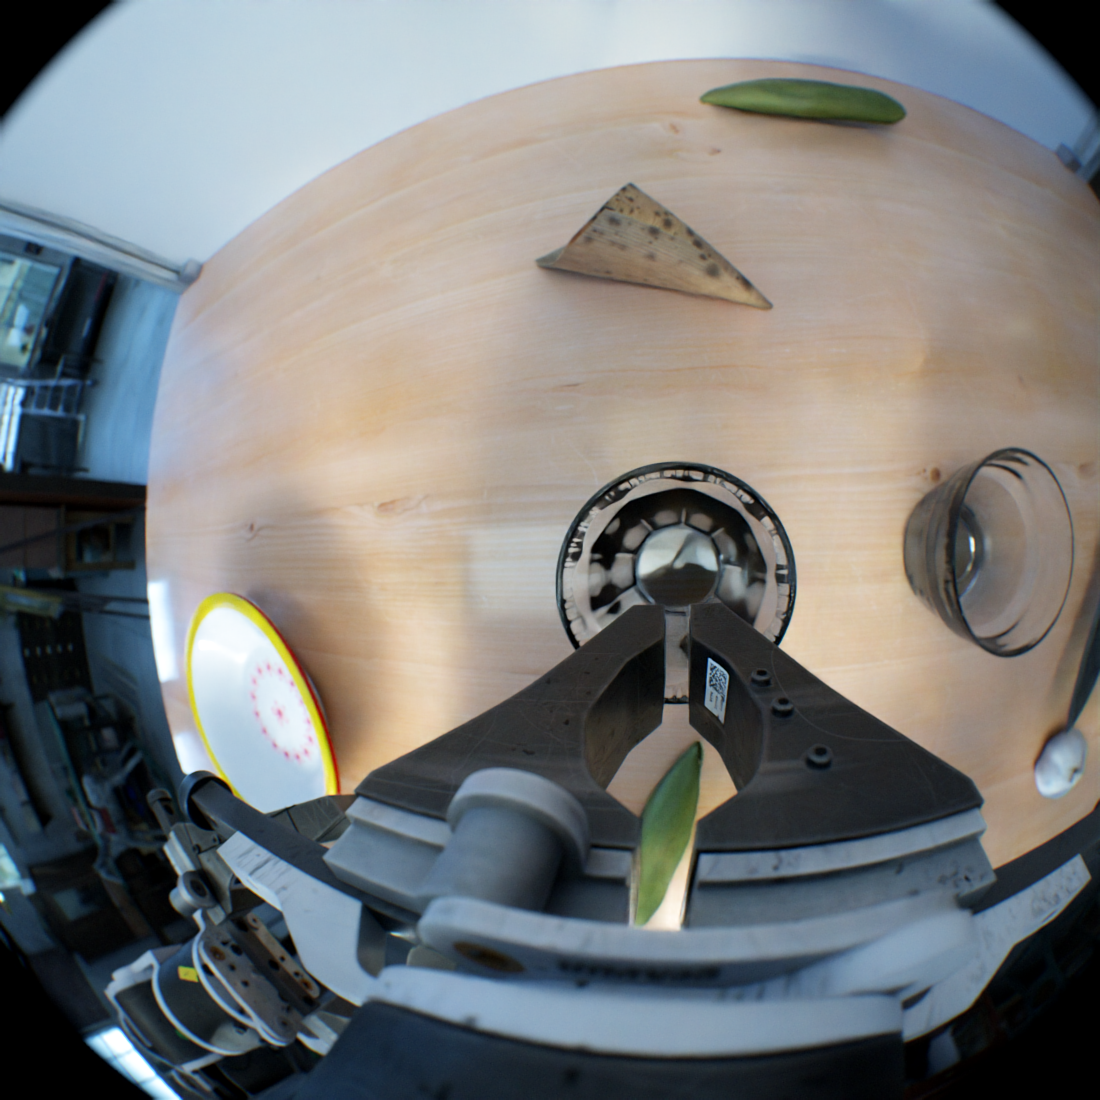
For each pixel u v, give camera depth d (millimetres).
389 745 271
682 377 218
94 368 2658
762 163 198
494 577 248
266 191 320
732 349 210
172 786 1785
